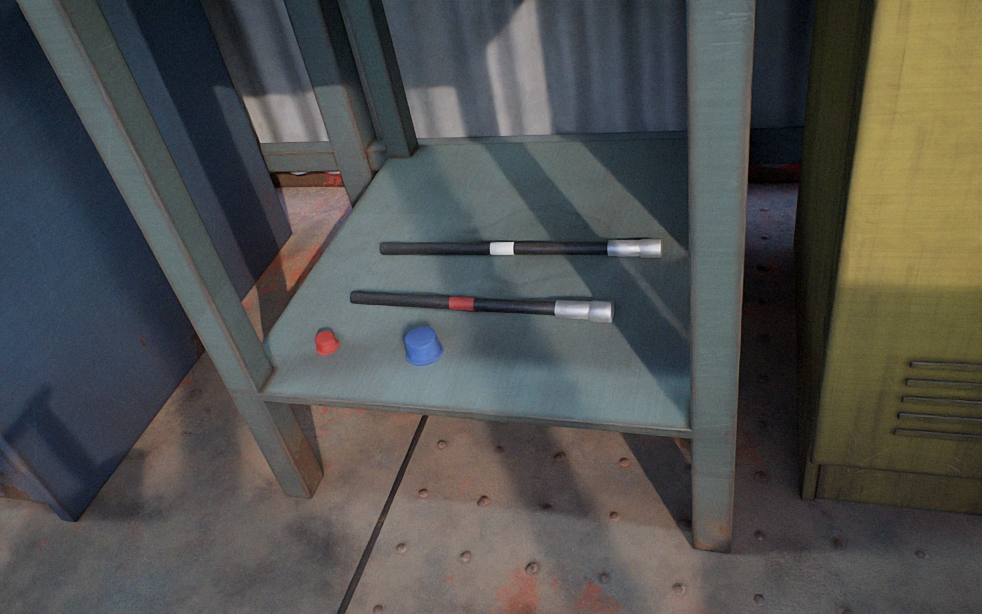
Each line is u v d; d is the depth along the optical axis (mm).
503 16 1172
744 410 976
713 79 502
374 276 997
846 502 855
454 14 1190
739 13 472
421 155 1225
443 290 950
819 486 849
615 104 1215
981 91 523
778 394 986
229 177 1297
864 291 649
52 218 970
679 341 813
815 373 760
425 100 1305
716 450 730
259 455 1062
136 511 1023
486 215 1061
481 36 1208
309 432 1078
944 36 508
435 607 845
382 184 1176
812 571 802
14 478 1032
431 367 849
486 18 1193
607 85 1205
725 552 831
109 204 1055
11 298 920
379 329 914
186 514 1004
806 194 980
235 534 966
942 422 714
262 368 871
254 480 1029
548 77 1231
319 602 874
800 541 830
